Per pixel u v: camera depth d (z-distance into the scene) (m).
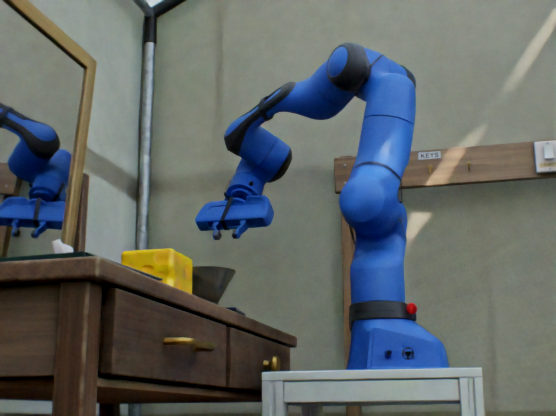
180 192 2.407
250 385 1.556
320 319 2.205
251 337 1.585
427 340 1.557
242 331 1.533
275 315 2.243
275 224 2.308
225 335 1.432
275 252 2.287
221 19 2.527
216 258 2.328
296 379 1.452
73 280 1.002
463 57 2.299
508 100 2.235
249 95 2.435
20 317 1.016
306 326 2.211
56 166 1.757
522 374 2.048
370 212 1.578
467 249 2.151
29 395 1.313
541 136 2.180
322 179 2.302
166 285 1.180
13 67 1.603
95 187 2.170
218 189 2.380
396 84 1.704
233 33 2.504
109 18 2.339
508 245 2.137
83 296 0.989
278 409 1.446
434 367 1.542
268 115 1.992
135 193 2.433
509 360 2.059
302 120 2.362
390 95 1.695
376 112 1.695
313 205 2.292
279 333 1.783
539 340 2.062
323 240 2.258
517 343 2.069
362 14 2.410
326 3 2.450
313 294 2.229
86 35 2.186
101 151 2.224
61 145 1.778
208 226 2.051
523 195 2.160
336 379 1.437
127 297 1.057
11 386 1.027
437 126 2.266
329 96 1.901
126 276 1.051
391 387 1.413
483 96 2.260
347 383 1.432
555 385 2.027
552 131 2.175
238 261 2.308
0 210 1.559
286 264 2.269
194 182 2.407
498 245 2.142
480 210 2.178
